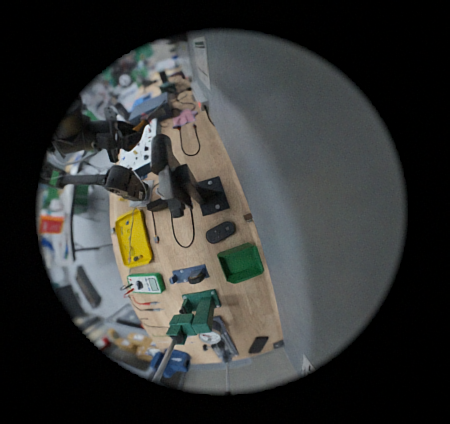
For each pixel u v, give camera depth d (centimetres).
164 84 49.5
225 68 11.2
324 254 8.6
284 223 16.2
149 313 31.7
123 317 72.2
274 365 30.7
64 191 59.8
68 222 52.1
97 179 21.6
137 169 37.4
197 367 31.6
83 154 71.8
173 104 53.7
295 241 14.1
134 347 43.3
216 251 37.0
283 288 21.2
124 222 38.8
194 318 21.8
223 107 22.5
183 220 39.0
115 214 40.0
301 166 9.2
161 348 27.0
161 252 37.0
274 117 9.5
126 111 44.1
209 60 13.5
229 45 5.8
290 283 17.4
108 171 23.0
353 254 5.0
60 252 45.4
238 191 40.6
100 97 121.4
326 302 7.7
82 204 105.3
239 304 33.1
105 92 133.0
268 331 29.6
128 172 26.9
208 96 30.5
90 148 9.4
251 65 6.6
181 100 54.4
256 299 33.3
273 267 25.8
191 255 36.8
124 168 24.7
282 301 22.8
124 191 26.0
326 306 7.5
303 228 11.7
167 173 17.9
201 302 29.6
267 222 23.2
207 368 30.8
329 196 7.0
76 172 63.1
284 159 11.5
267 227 24.0
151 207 34.6
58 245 47.1
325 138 5.3
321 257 9.1
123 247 36.7
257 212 28.0
